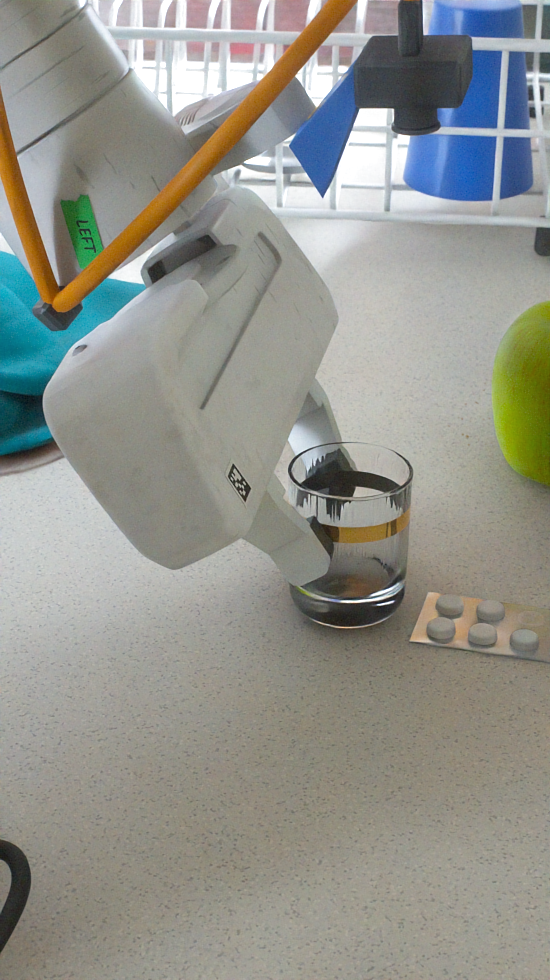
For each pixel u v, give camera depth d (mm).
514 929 613
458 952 604
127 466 657
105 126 683
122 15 1837
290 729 707
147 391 648
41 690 728
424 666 744
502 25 1099
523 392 854
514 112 1121
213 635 763
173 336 658
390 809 666
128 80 695
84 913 618
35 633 763
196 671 740
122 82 692
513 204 1196
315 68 1359
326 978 593
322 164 687
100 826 657
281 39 1062
